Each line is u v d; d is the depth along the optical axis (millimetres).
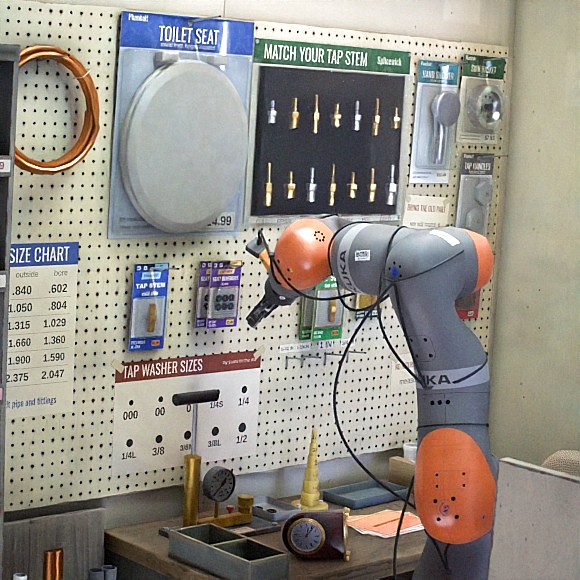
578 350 3949
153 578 3205
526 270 4067
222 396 3487
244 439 3551
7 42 2972
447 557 2785
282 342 3593
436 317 2679
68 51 3074
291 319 3602
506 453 4146
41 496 3179
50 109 3065
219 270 3350
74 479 3232
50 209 3104
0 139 2717
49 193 3092
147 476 3369
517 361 4104
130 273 3261
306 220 3038
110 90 3159
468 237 2727
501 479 1715
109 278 3225
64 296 3152
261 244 3177
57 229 3118
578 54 3900
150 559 3192
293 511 3499
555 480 1657
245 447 3557
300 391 3655
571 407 3973
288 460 3662
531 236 4049
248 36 3377
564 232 3966
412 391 3930
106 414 3268
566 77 3934
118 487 3321
